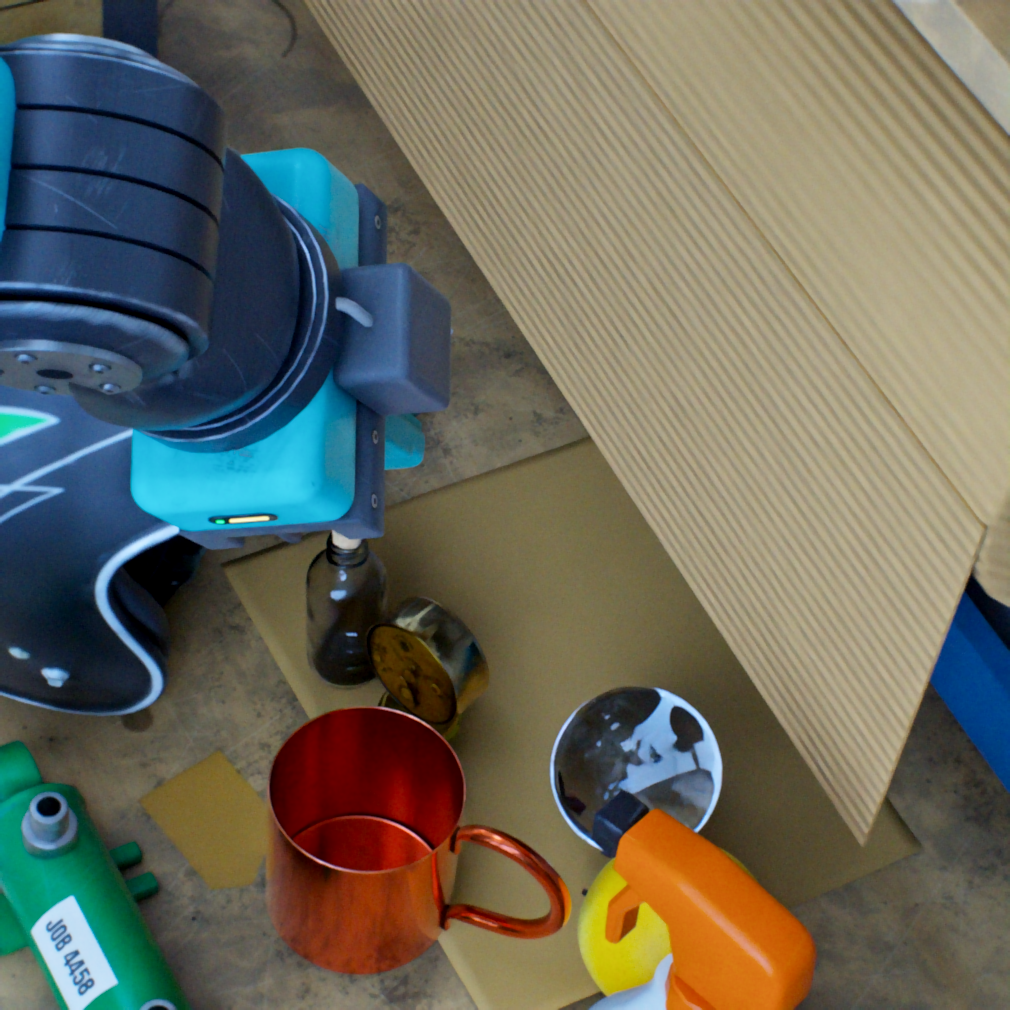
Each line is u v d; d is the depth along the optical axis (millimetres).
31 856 1140
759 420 958
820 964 1214
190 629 1302
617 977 1139
